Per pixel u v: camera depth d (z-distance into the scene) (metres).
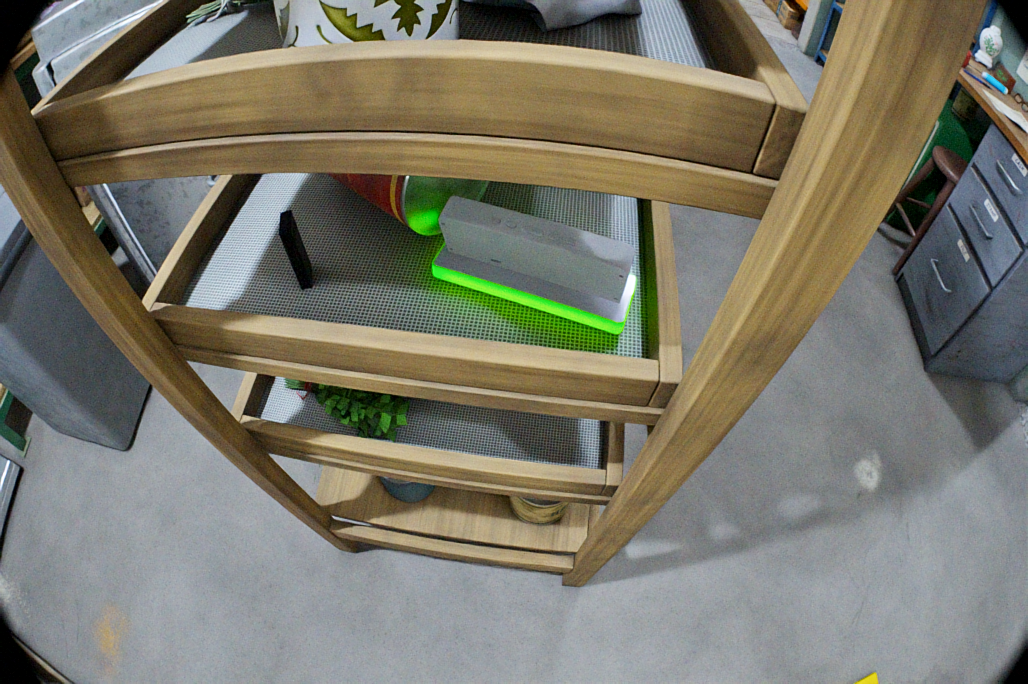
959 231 1.102
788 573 0.976
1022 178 0.794
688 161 0.211
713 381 0.289
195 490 1.030
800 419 1.190
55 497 0.955
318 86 0.195
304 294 0.432
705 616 0.933
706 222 1.562
